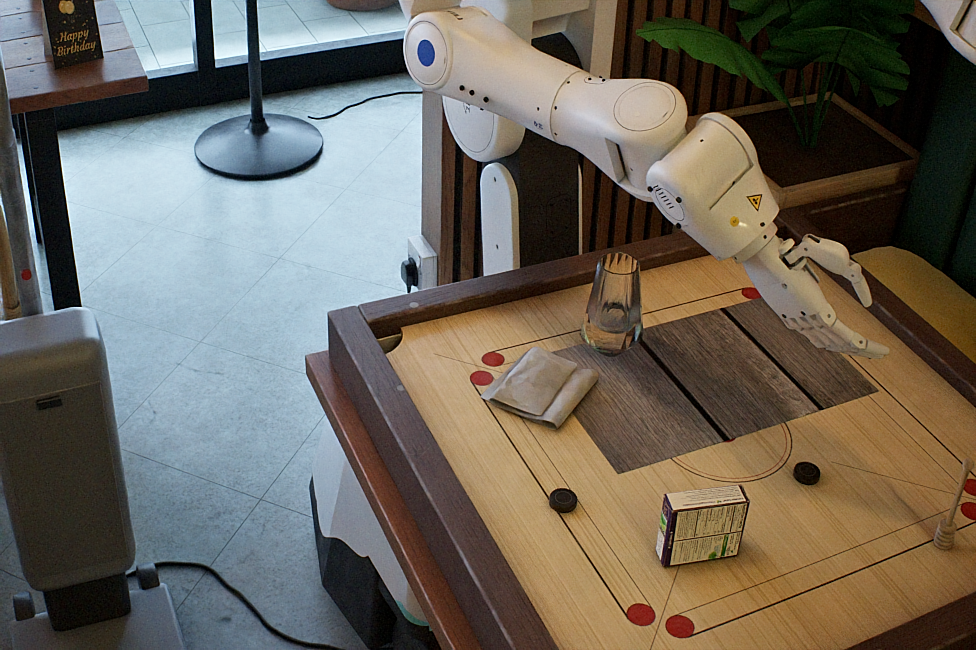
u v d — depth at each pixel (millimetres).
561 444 1392
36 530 1904
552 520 1289
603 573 1224
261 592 2278
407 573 1320
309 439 2651
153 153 3762
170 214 3452
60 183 2447
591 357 1529
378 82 4200
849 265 1161
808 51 2190
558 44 1720
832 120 2557
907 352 1534
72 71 2392
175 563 2329
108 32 2561
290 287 3145
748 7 2399
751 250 1193
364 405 1478
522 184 1738
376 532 1988
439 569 1299
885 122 2538
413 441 1365
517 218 1762
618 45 2419
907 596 1185
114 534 1966
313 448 2626
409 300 1598
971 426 1407
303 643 2168
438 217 2456
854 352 1216
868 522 1277
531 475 1348
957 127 2167
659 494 1321
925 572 1212
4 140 1632
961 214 2195
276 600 2262
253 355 2903
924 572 1212
